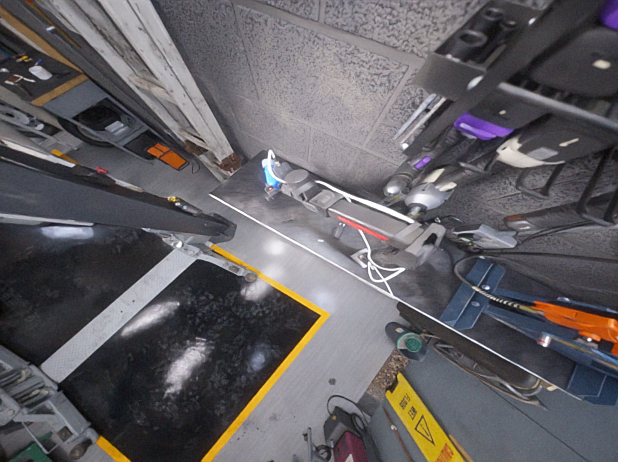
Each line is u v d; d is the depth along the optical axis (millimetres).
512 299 563
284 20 298
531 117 171
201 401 1377
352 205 307
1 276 1639
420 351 1298
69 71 1166
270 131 653
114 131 1610
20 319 1537
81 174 621
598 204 225
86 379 1415
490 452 823
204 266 1671
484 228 513
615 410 675
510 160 222
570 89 128
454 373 1156
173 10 388
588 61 113
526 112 170
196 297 1593
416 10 213
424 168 337
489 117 188
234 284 1625
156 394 1389
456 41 138
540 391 841
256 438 1315
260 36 341
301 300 1588
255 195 731
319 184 746
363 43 272
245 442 1308
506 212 436
